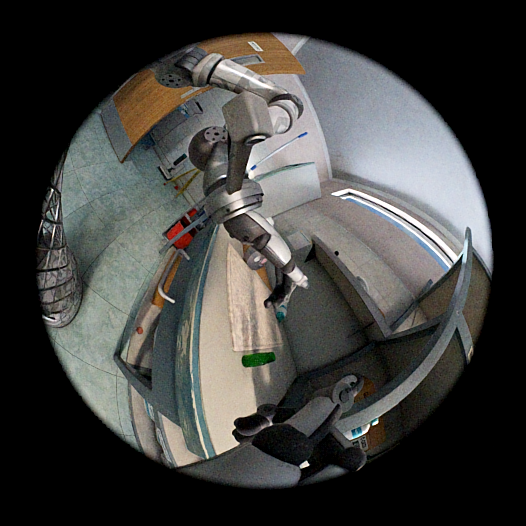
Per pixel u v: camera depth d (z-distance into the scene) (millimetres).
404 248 443
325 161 1496
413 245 402
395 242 509
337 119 631
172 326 119
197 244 282
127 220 489
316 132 1093
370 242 624
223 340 128
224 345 123
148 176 720
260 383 130
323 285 589
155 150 762
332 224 906
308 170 1057
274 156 1394
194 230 1236
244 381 107
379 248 561
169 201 1097
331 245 765
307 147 1308
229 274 236
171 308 147
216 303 157
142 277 561
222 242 281
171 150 897
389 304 349
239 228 104
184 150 987
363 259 580
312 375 304
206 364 81
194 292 132
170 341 101
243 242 128
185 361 69
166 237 813
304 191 1241
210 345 103
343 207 1013
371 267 522
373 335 269
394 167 486
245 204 89
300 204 1357
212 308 143
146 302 416
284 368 256
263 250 113
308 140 1213
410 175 347
